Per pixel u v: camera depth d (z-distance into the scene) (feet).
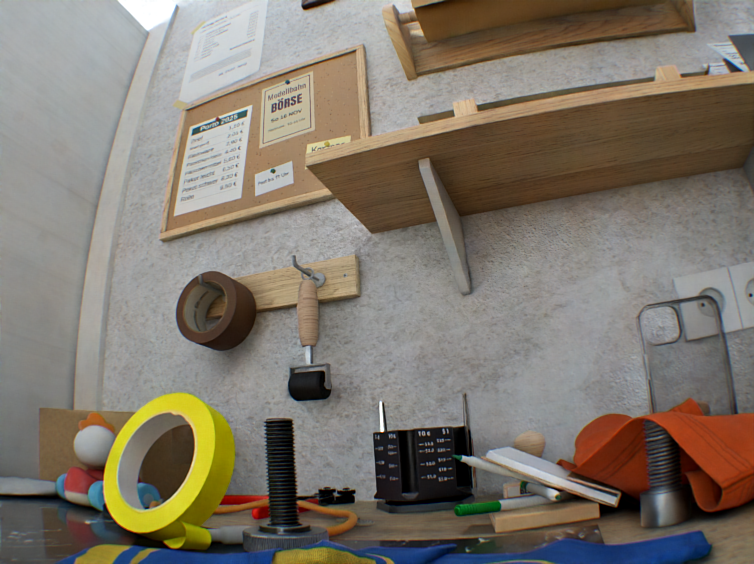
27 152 2.540
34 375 2.384
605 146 1.689
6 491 1.070
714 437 0.686
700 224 1.814
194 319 2.318
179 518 0.817
